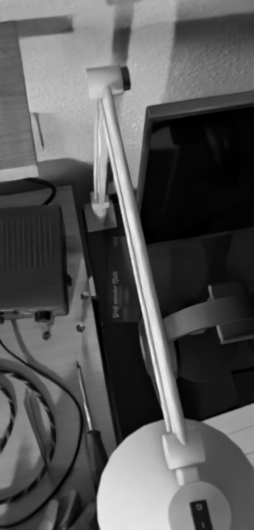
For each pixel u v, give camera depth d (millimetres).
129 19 604
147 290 443
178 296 917
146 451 473
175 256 938
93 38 621
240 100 488
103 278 923
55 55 636
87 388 808
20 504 758
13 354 808
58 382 810
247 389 869
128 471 468
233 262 937
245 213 728
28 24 584
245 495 461
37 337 829
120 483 468
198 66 701
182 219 708
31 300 771
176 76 712
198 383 873
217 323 625
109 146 504
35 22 583
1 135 533
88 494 764
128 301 911
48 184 842
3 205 894
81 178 921
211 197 660
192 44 660
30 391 805
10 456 777
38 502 759
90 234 947
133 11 594
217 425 851
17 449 780
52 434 780
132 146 854
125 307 908
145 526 432
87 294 837
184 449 397
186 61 687
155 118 482
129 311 906
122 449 493
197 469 399
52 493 759
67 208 895
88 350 825
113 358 883
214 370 868
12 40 567
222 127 515
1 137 532
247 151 568
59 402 801
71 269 864
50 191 904
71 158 855
